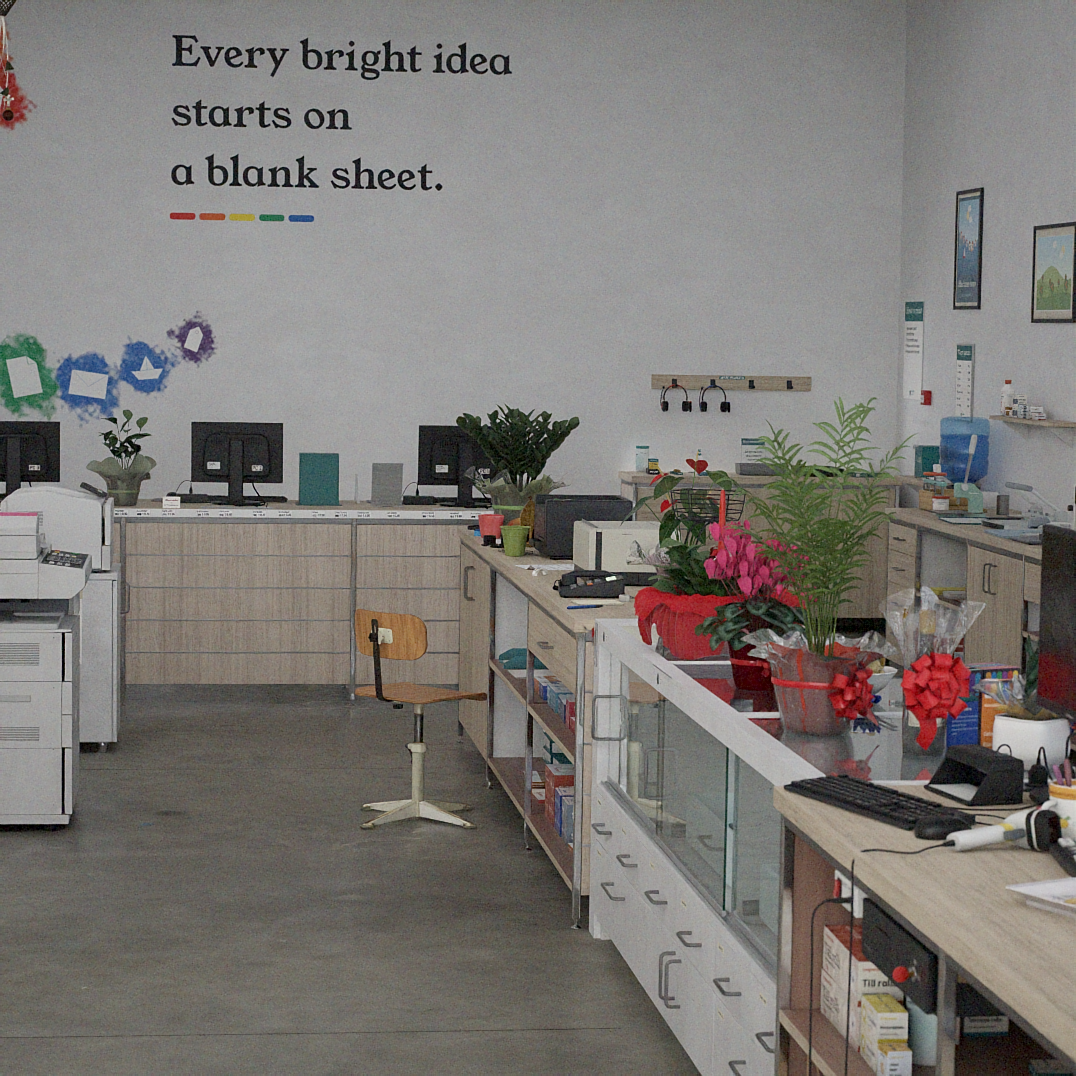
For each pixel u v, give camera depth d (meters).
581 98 16.171
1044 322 13.623
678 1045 6.808
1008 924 3.966
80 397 15.932
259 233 15.990
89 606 11.169
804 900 5.137
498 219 16.166
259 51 15.902
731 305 16.390
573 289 16.258
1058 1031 3.431
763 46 16.287
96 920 8.110
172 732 11.846
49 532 11.173
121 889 8.560
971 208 14.953
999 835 4.526
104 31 15.779
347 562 12.720
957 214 15.227
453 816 9.754
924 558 13.558
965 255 15.066
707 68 16.254
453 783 10.655
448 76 16.059
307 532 12.685
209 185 15.930
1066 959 3.748
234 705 12.714
